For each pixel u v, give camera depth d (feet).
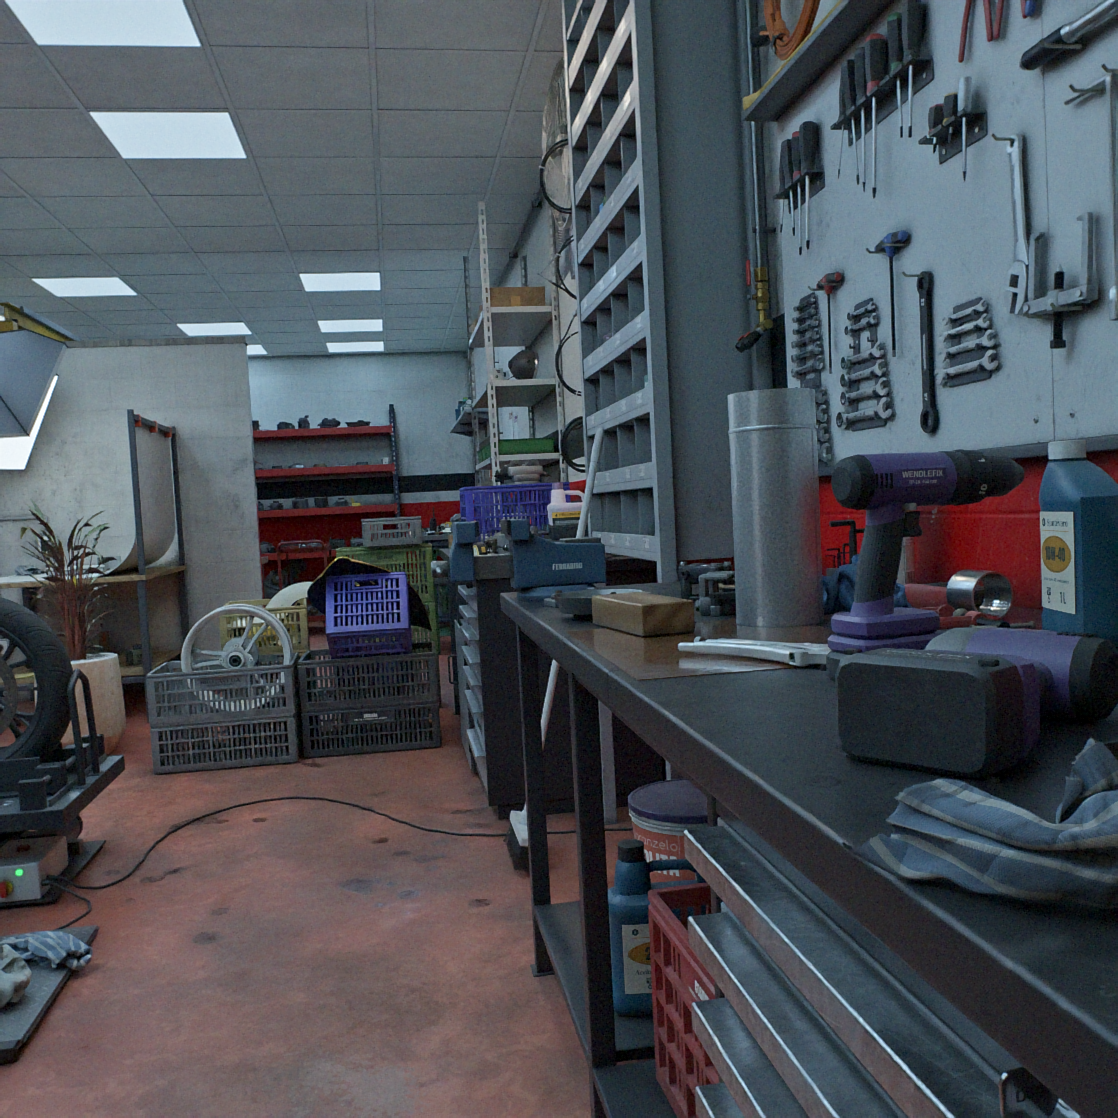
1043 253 4.630
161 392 21.408
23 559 21.120
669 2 7.992
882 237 6.106
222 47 12.362
